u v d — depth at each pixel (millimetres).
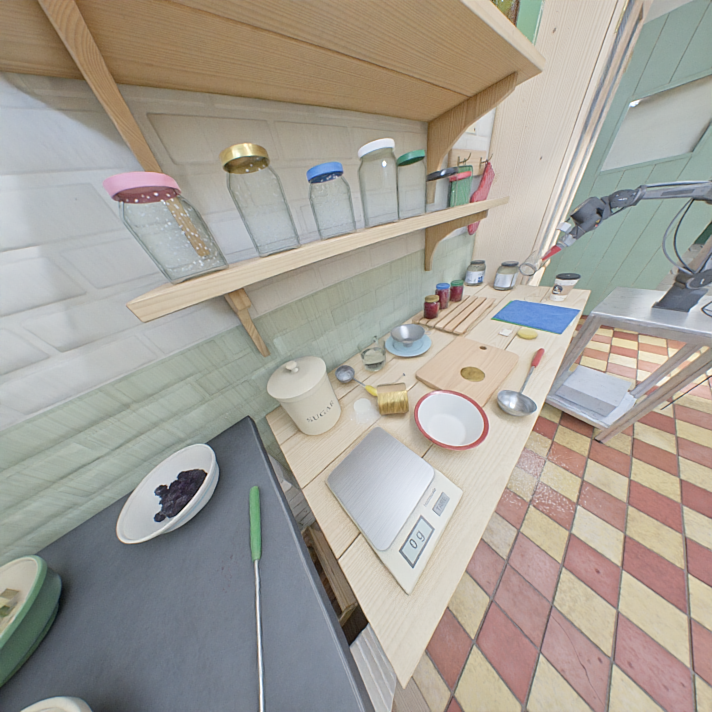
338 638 227
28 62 193
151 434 432
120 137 261
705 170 1142
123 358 353
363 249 629
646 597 612
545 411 1220
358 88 368
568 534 772
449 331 797
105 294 311
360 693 195
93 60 164
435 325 848
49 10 132
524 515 851
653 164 1240
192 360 431
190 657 231
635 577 649
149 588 293
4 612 267
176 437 469
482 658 591
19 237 240
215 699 204
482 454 395
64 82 220
